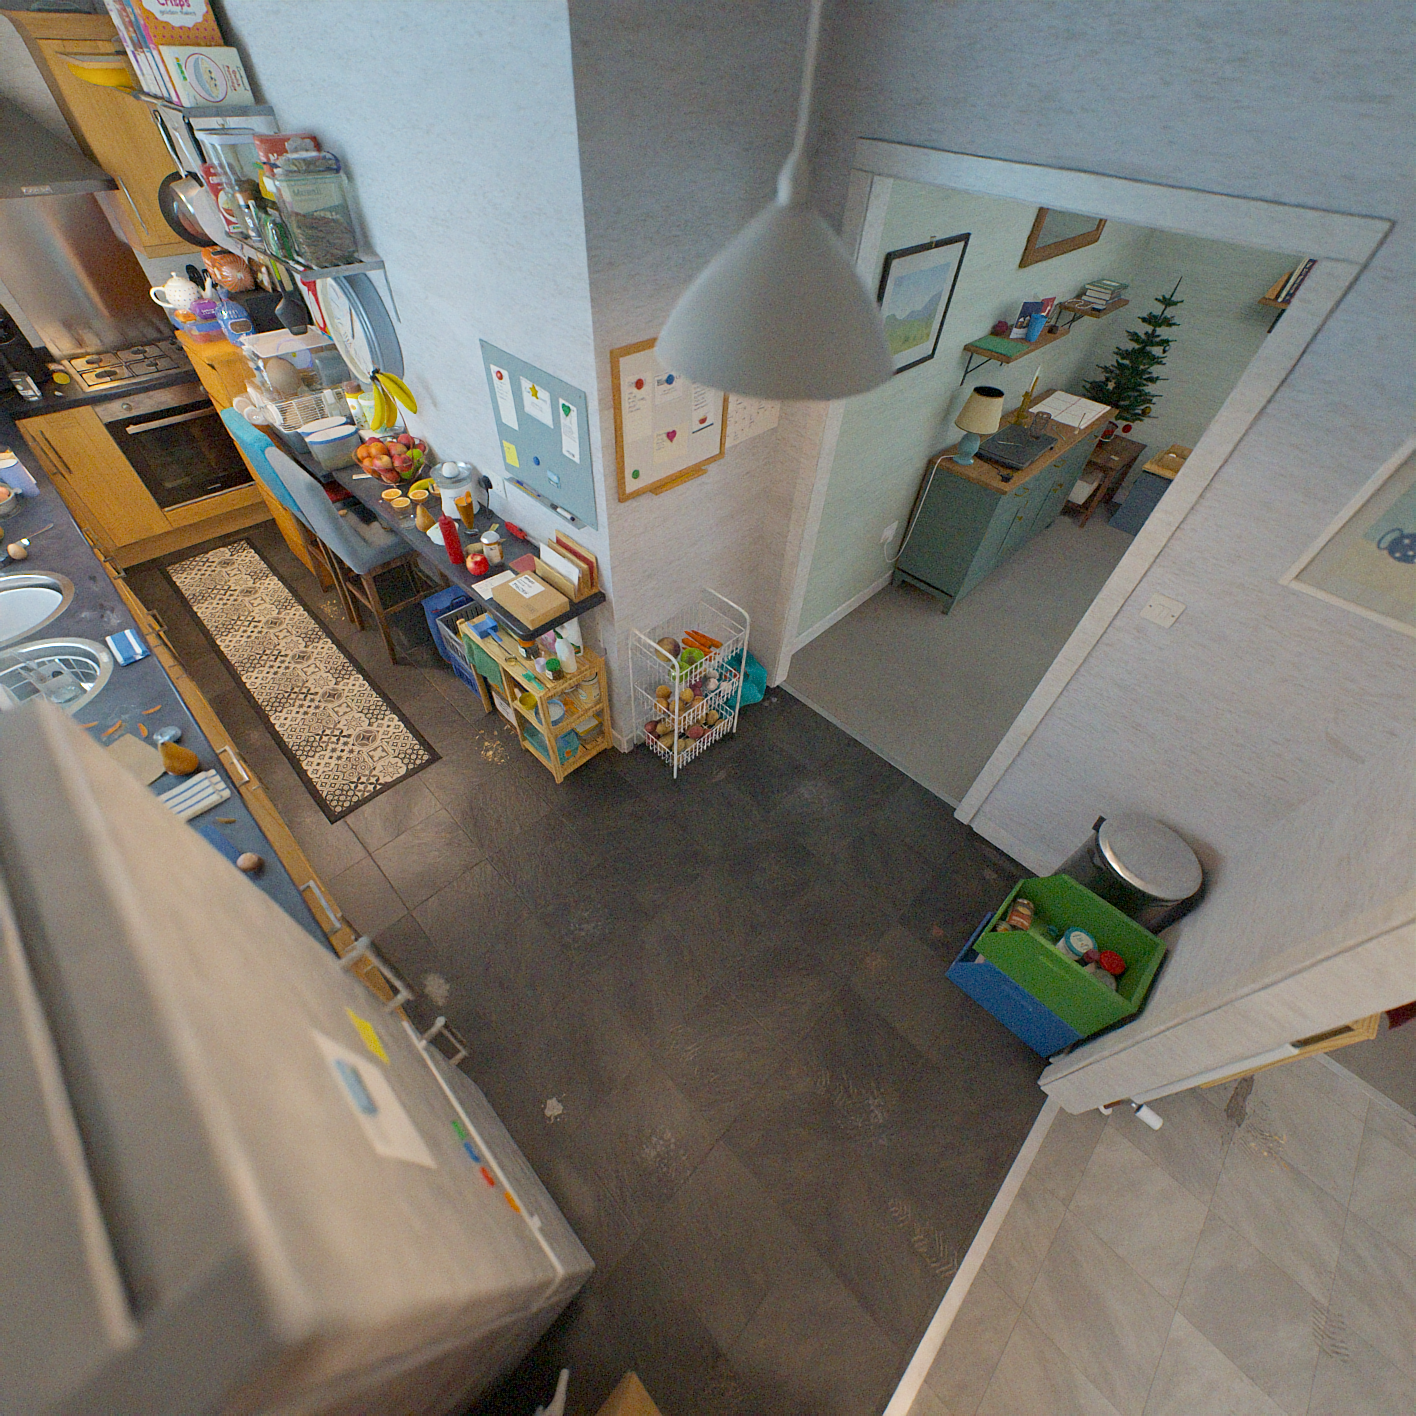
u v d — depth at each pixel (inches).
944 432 126.23
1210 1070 62.34
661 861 98.51
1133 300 157.84
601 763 110.92
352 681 121.49
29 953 16.93
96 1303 11.99
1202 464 58.24
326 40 68.04
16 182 104.29
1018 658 134.73
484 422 86.97
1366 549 53.43
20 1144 13.58
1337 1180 74.24
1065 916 79.81
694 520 89.91
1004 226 98.58
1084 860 79.13
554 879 95.67
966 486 124.19
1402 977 41.99
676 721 95.55
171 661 99.56
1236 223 49.05
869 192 67.03
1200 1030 56.45
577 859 98.11
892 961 89.47
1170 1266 68.31
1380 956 42.30
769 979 87.03
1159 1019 61.13
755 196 66.39
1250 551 59.45
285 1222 13.63
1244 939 58.39
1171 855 74.00
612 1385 60.56
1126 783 81.03
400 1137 26.82
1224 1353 63.91
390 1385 20.64
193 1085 14.56
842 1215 70.03
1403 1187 74.06
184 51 76.77
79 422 122.41
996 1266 67.68
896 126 62.25
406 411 104.54
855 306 23.75
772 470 96.66
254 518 155.34
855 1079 79.18
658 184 57.93
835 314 23.27
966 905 95.76
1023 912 80.89
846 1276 66.61
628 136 53.61
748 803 106.57
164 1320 11.58
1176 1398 61.63
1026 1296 66.17
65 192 108.23
